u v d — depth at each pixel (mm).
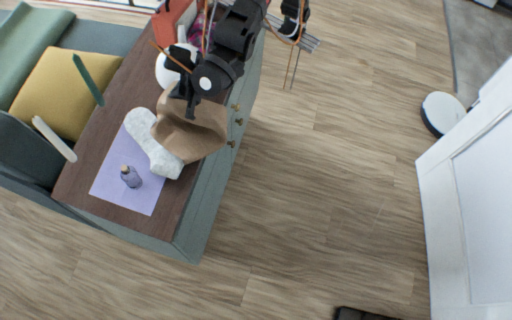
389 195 1600
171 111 809
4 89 1241
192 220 907
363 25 2110
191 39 952
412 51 2031
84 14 2117
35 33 1406
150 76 939
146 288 1393
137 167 819
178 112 790
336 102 1827
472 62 2030
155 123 852
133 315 1339
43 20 1446
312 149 1699
